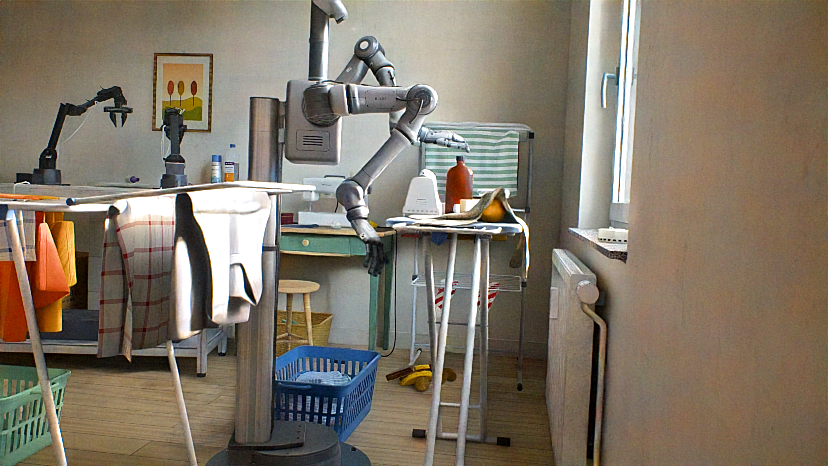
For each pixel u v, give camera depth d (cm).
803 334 58.9
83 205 140.2
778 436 63.3
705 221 91.3
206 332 334.3
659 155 123.7
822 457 54.3
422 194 201.1
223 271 150.3
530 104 397.4
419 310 412.8
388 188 412.5
